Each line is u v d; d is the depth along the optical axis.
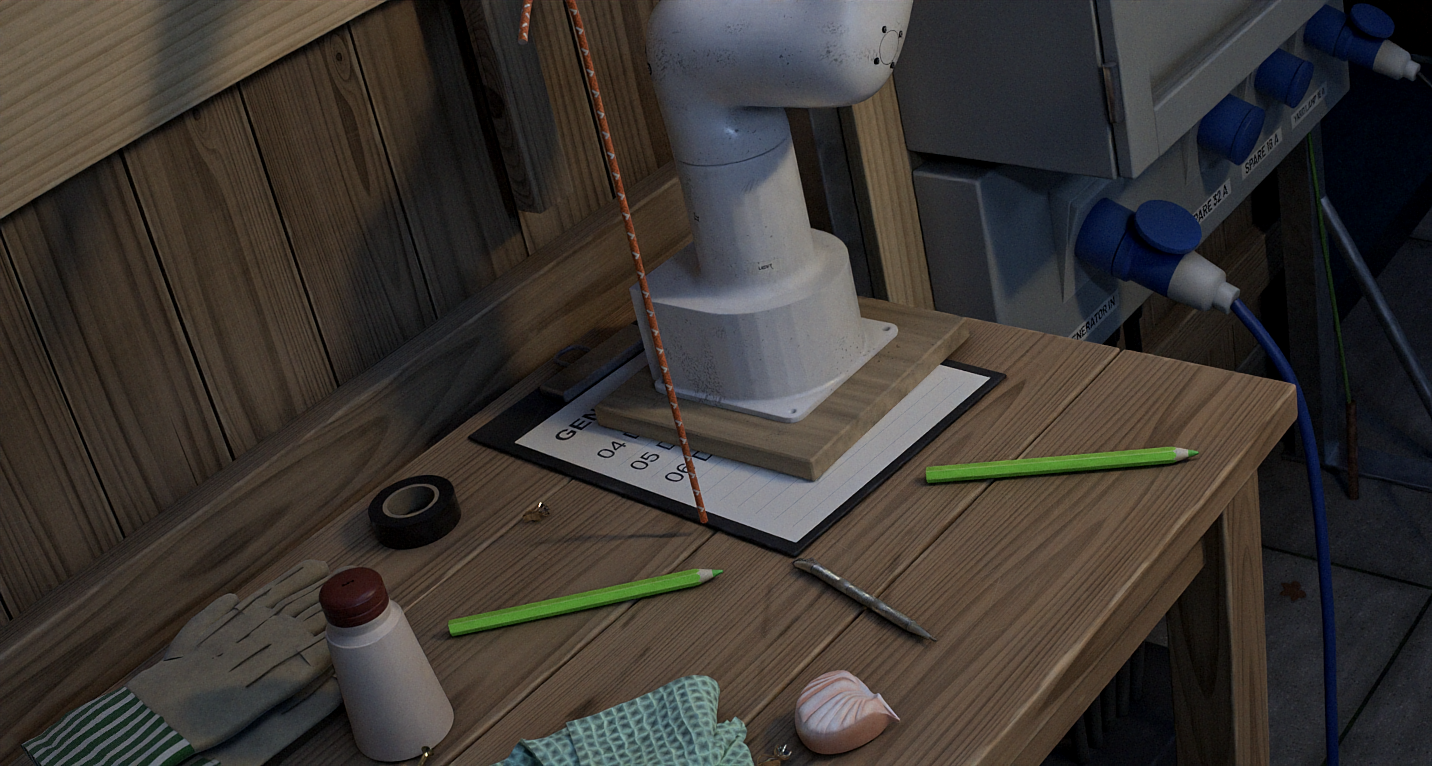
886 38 1.156
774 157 1.242
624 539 1.237
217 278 1.316
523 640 1.163
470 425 1.409
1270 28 1.680
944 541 1.163
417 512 1.281
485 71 1.415
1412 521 2.488
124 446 1.280
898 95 1.641
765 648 1.109
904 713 1.033
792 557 1.182
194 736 1.091
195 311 1.306
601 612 1.172
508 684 1.128
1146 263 1.721
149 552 1.272
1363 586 2.397
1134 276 1.736
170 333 1.294
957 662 1.061
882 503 1.212
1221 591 1.261
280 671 1.129
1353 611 2.359
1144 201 1.875
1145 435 1.214
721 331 1.278
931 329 1.347
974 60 1.566
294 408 1.391
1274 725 2.215
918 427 1.273
